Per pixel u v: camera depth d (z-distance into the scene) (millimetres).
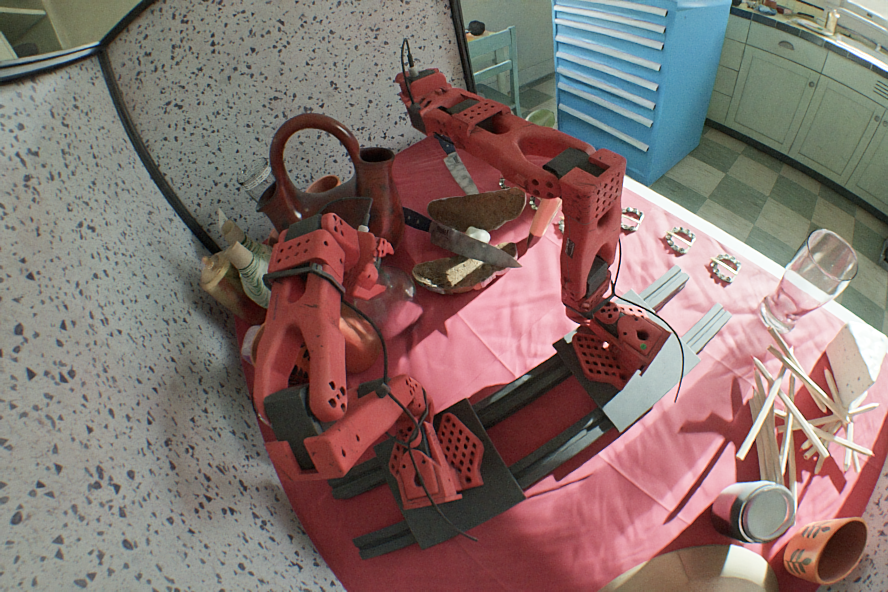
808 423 278
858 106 1260
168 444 105
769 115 1748
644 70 1372
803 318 400
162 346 188
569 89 1815
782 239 1453
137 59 183
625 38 1322
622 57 1399
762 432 290
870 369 251
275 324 151
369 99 635
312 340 145
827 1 1386
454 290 469
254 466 229
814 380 332
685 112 1618
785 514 178
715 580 160
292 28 430
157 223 284
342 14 490
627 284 475
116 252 148
